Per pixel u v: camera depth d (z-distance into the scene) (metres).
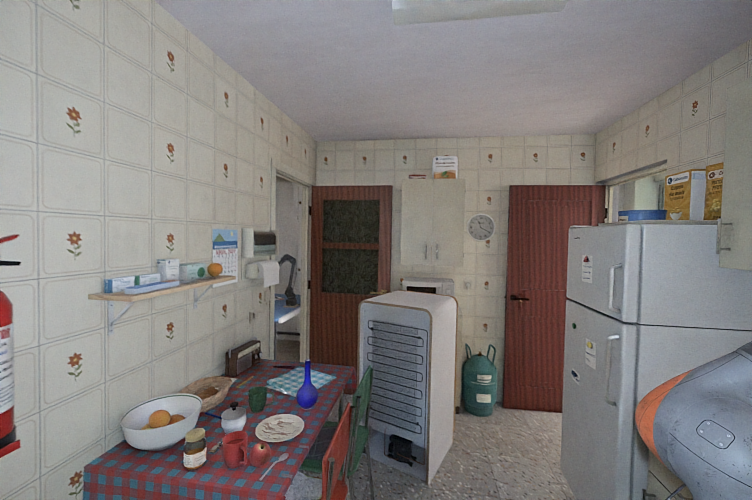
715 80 1.694
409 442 2.193
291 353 4.233
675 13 1.355
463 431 2.600
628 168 2.415
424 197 2.845
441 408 2.197
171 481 1.044
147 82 1.318
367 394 1.771
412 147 3.156
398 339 2.139
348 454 1.419
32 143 0.941
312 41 1.601
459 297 3.121
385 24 1.462
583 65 1.771
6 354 0.766
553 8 1.210
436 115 2.539
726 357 0.591
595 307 1.596
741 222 1.190
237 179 1.954
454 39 1.562
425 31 1.506
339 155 3.271
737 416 0.509
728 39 1.520
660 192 4.002
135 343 1.292
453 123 2.708
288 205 4.660
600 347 1.541
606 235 1.513
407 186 2.866
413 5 1.216
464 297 3.114
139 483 1.061
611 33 1.493
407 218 2.872
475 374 2.805
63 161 1.022
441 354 2.162
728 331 1.309
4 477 0.896
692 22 1.408
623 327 1.372
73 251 1.057
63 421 1.040
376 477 2.085
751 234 1.152
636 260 1.354
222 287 1.835
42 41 0.959
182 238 1.527
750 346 0.572
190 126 1.560
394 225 3.202
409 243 2.875
